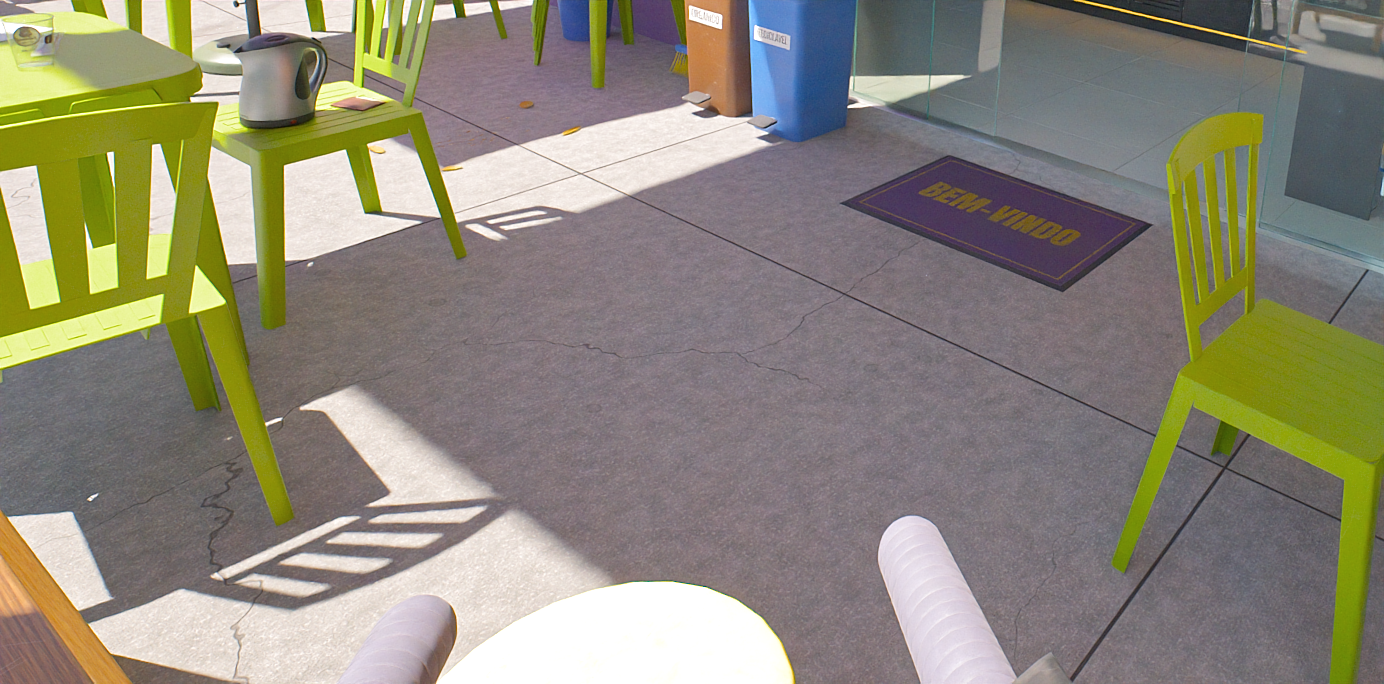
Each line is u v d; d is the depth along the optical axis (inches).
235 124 99.42
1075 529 80.98
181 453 80.05
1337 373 74.96
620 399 91.36
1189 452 91.50
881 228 128.46
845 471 85.01
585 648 35.50
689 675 34.85
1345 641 67.01
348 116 103.84
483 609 68.75
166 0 145.59
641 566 73.47
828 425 90.53
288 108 99.43
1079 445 91.04
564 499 79.07
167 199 118.76
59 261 61.86
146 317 68.17
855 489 83.06
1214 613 74.10
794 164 145.22
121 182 62.51
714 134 153.24
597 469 82.57
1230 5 224.58
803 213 130.50
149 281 66.28
